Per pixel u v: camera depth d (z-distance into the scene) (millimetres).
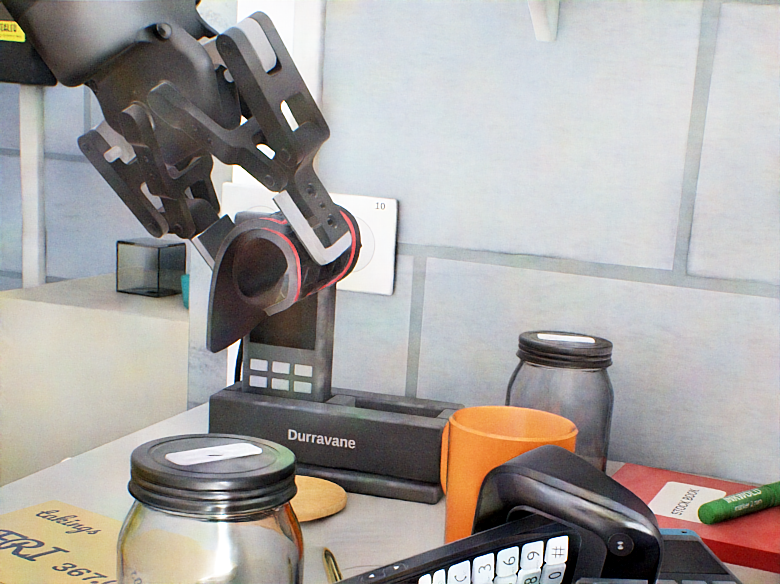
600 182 955
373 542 755
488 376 1020
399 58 979
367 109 997
